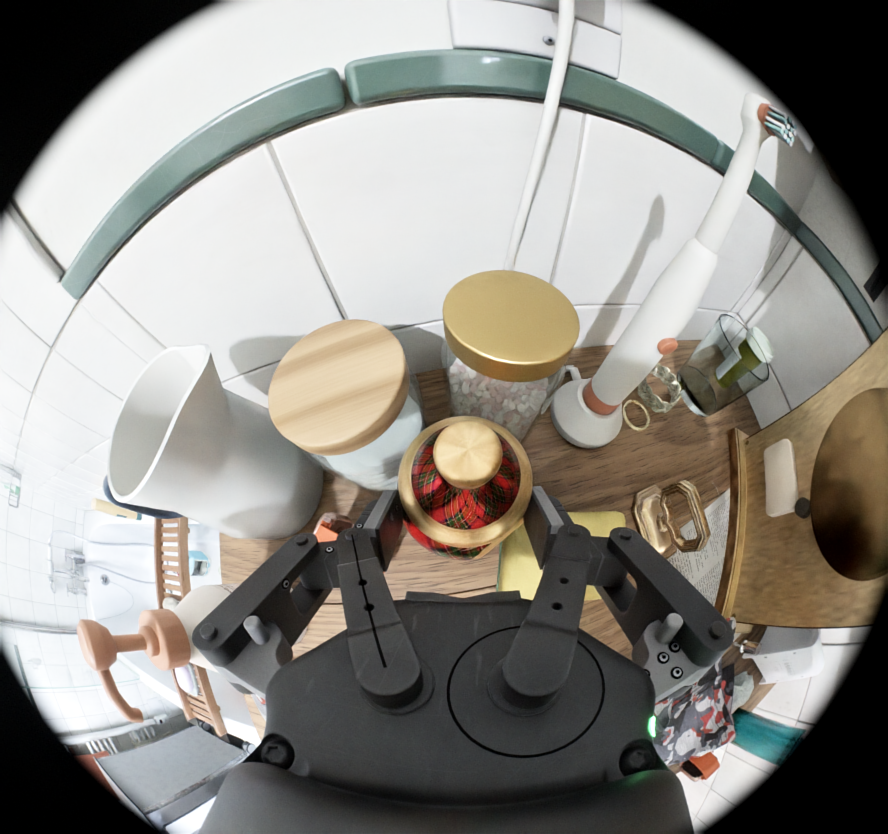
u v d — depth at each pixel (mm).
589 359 238
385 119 64
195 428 93
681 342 238
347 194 97
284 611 64
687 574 147
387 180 94
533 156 78
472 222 123
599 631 147
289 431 111
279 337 175
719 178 54
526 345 105
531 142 76
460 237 132
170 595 434
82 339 85
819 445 57
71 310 61
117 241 53
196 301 122
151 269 85
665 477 185
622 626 59
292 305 153
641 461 194
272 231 103
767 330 140
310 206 97
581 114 55
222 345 163
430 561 186
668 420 204
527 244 138
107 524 555
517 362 102
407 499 113
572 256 146
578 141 71
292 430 111
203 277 109
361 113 59
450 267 151
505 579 150
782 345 122
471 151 83
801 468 77
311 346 130
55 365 77
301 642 164
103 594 491
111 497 94
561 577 57
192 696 314
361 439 113
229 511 125
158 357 103
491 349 105
